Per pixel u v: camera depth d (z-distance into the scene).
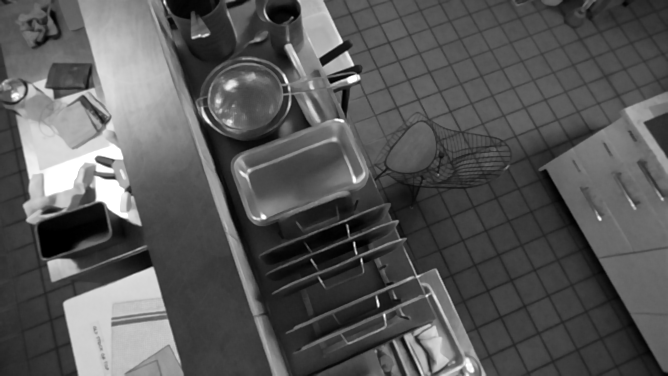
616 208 2.101
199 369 0.620
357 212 0.902
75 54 1.851
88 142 1.732
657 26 2.955
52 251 1.514
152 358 1.505
